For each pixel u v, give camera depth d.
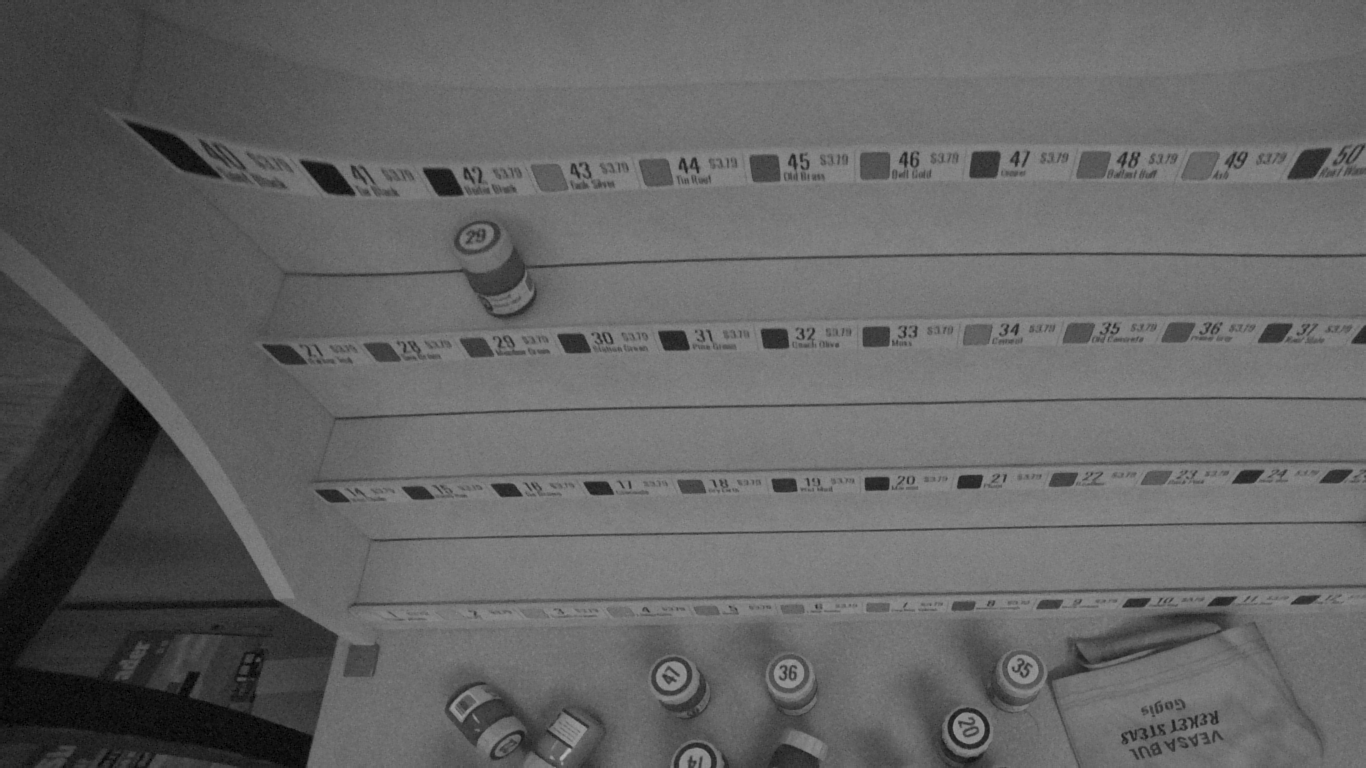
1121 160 0.440
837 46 0.448
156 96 0.448
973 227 0.485
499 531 0.583
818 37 0.443
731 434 0.538
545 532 0.585
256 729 0.719
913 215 0.476
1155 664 0.556
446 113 0.458
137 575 1.155
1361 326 0.479
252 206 0.464
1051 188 0.458
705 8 0.428
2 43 0.414
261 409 0.480
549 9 0.429
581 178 0.444
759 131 0.448
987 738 0.508
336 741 0.564
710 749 0.507
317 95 0.459
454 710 0.539
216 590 1.206
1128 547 0.582
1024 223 0.482
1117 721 0.563
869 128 0.448
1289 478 0.530
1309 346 0.497
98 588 1.197
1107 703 0.564
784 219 0.477
